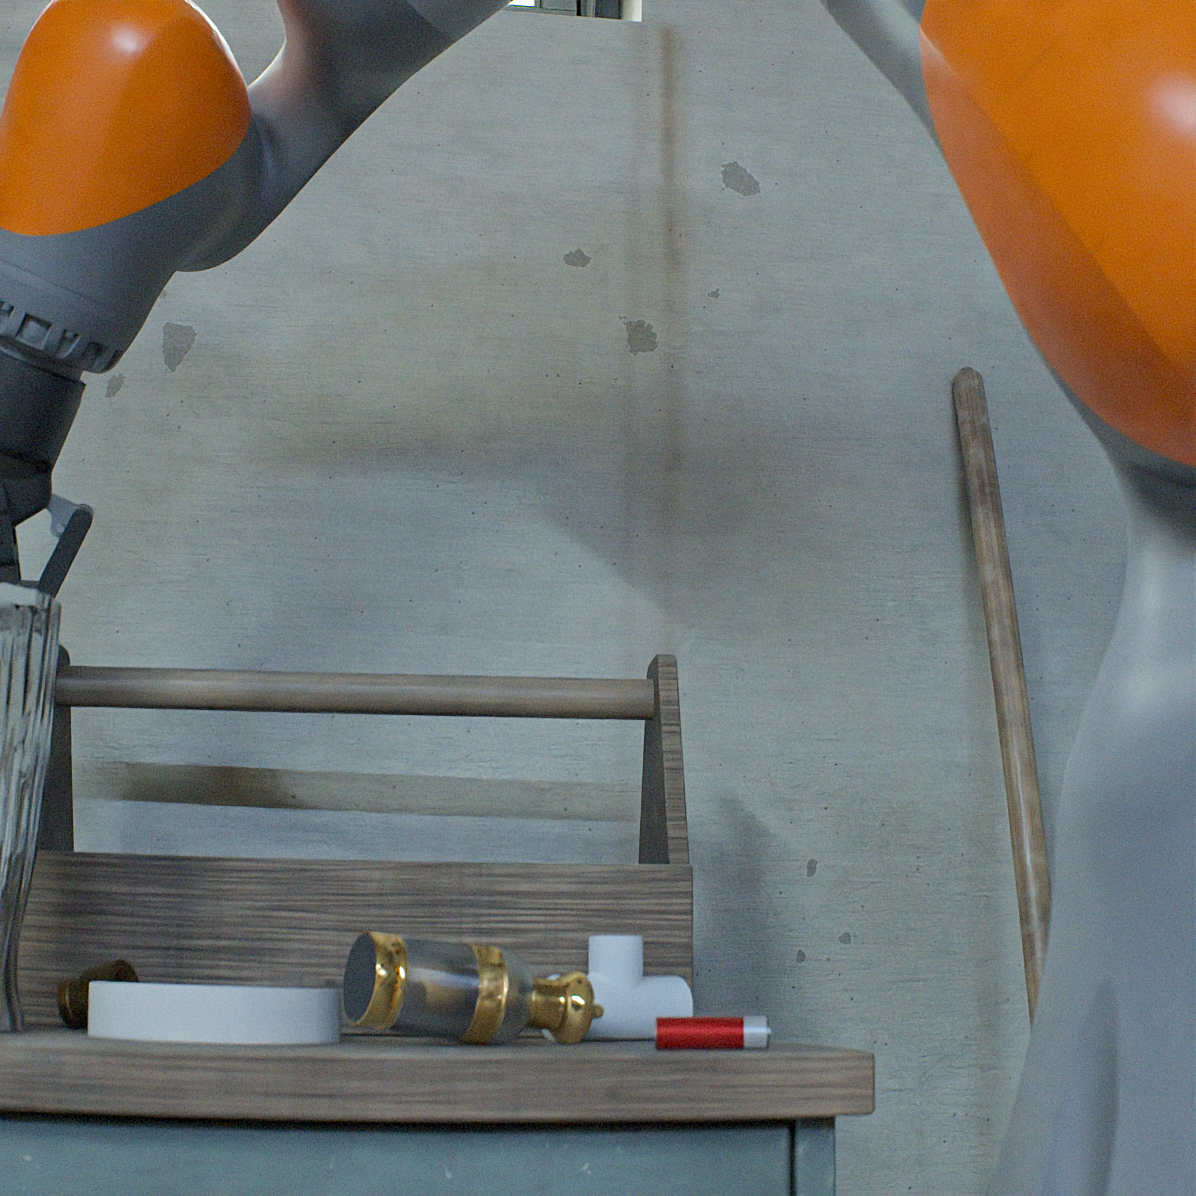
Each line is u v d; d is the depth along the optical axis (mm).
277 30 1270
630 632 1213
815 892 1194
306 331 1223
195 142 860
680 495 1240
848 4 672
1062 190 518
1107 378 549
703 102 1312
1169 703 523
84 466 1178
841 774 1215
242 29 1266
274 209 949
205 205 885
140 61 830
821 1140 729
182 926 908
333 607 1185
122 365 1198
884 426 1276
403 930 920
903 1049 1178
